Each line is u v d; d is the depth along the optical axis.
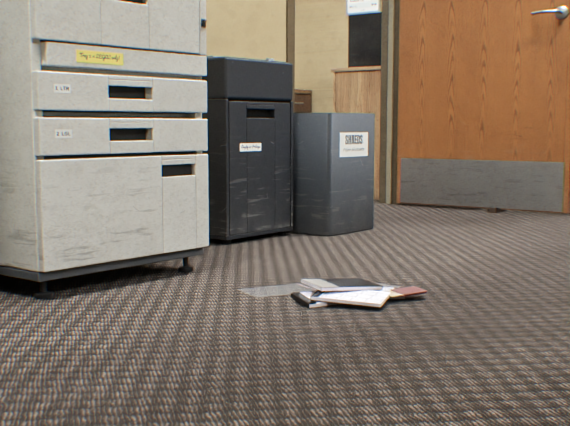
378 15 4.825
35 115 2.022
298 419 1.242
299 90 6.988
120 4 2.169
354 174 3.390
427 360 1.555
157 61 2.285
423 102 4.445
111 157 2.191
